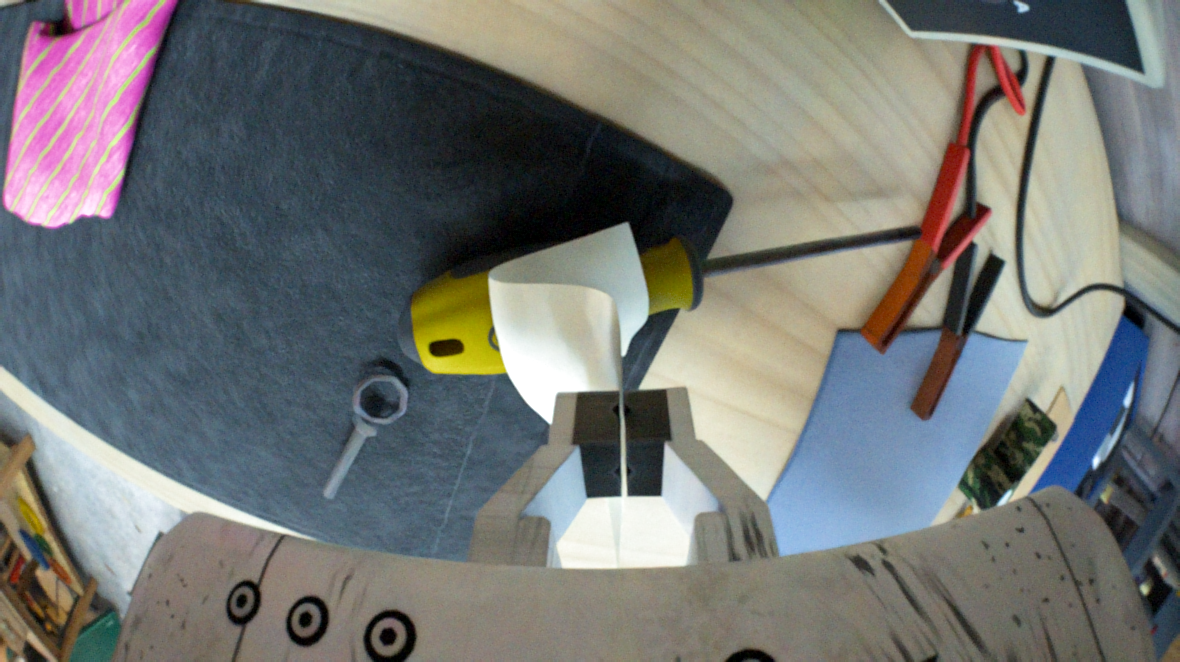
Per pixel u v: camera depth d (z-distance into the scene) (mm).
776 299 188
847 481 265
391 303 160
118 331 137
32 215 90
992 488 277
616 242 135
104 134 89
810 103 148
